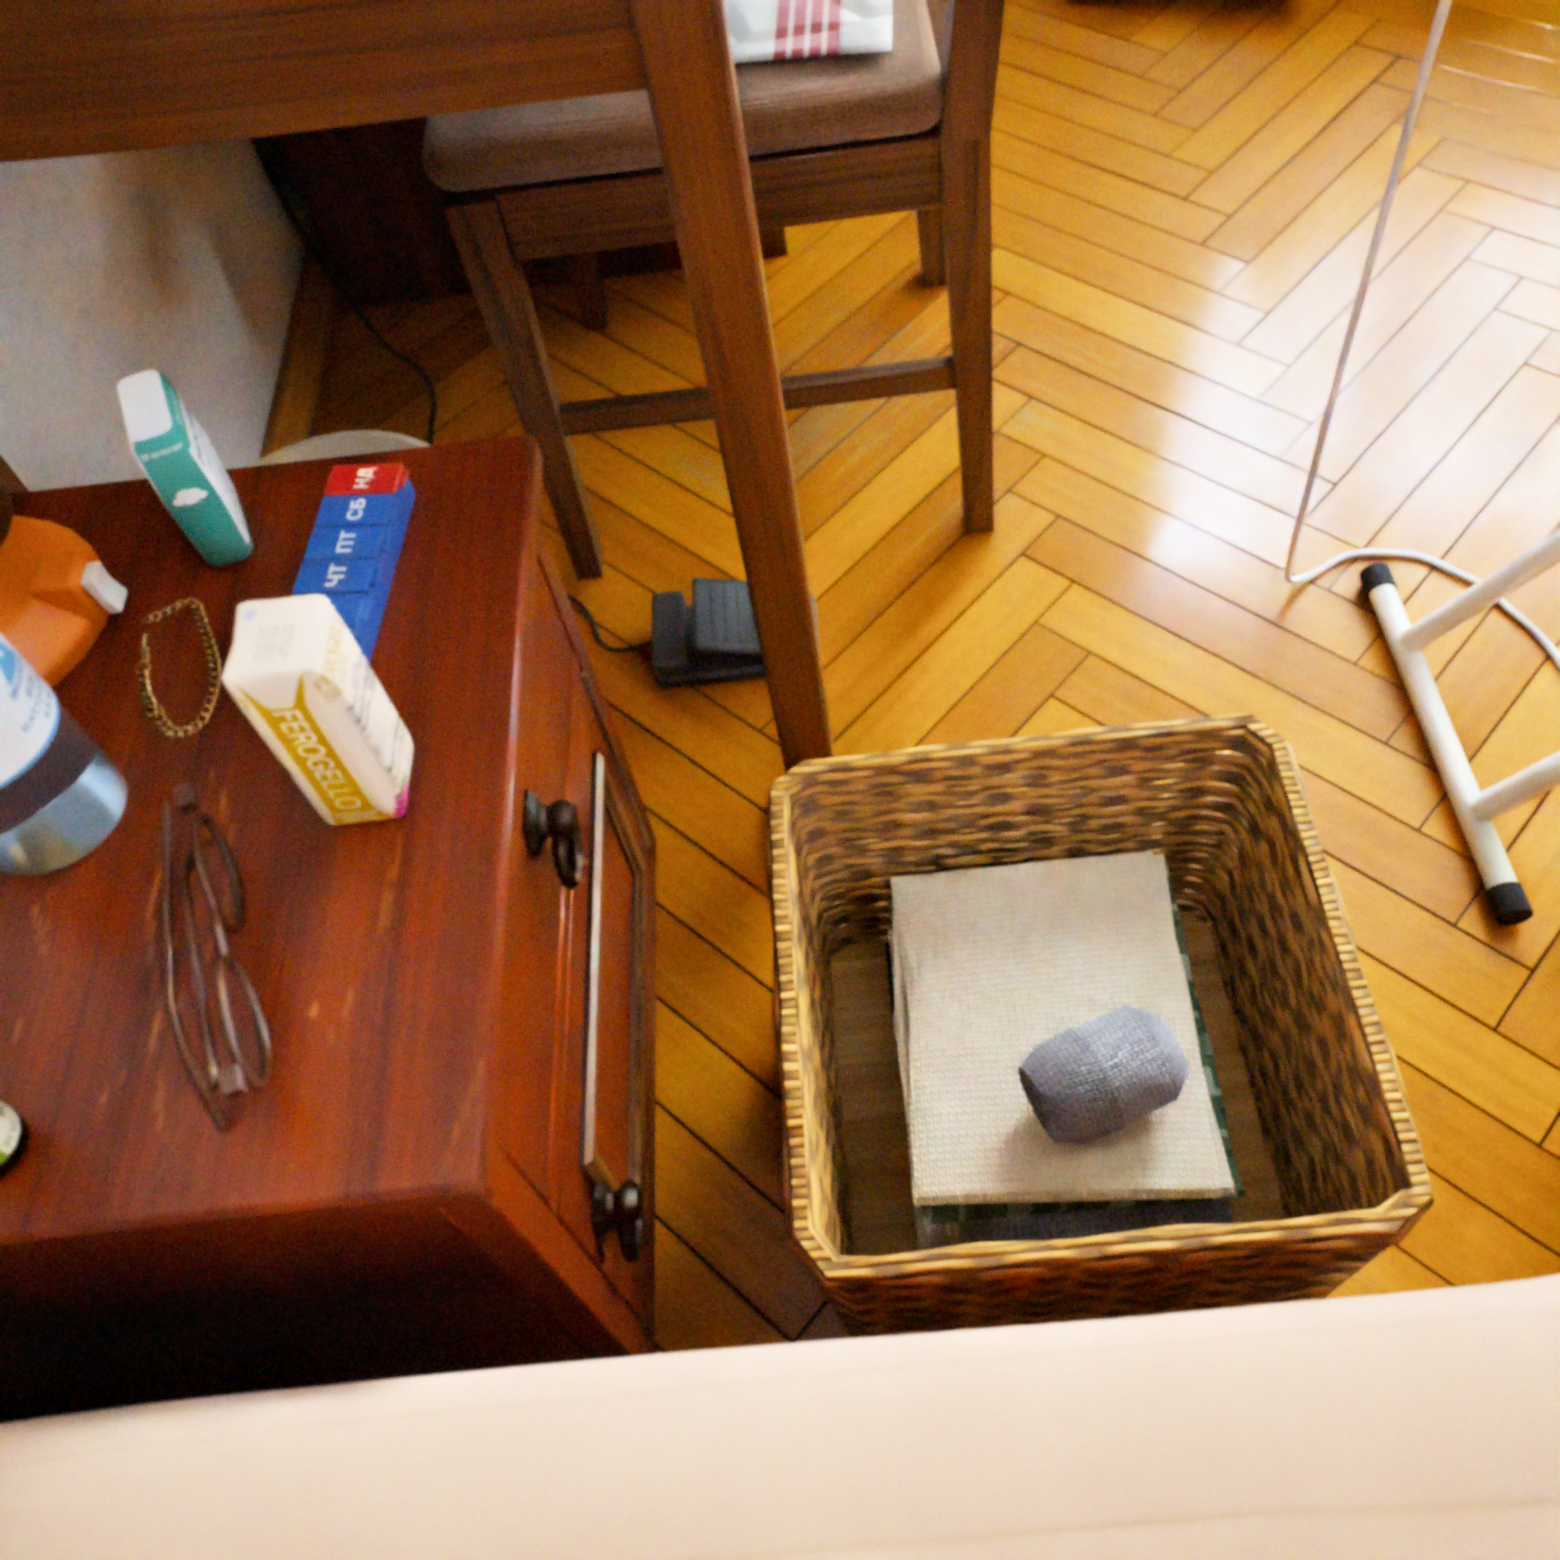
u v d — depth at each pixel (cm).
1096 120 169.3
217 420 132.6
